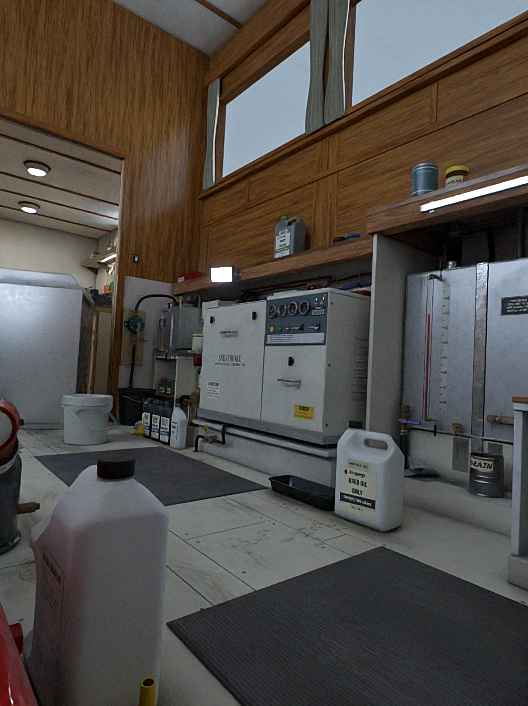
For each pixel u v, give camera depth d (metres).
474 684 0.641
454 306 1.648
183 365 3.111
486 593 0.914
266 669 0.649
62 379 2.737
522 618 0.825
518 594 0.924
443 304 1.681
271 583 0.917
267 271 2.570
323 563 1.025
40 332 2.709
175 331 3.146
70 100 3.026
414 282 1.787
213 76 3.576
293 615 0.795
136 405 3.044
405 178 2.147
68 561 0.499
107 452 2.116
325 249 2.217
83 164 3.568
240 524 1.250
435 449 1.674
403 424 1.735
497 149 1.810
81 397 2.270
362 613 0.814
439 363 1.680
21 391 2.672
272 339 1.858
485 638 0.756
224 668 0.647
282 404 1.785
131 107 3.298
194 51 3.636
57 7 2.973
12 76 2.805
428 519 1.378
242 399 1.997
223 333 2.130
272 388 1.840
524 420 0.990
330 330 1.629
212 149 3.535
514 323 1.480
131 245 3.300
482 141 1.861
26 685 0.182
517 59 1.772
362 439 1.344
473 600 0.882
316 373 1.649
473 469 1.409
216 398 2.164
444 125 1.994
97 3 3.140
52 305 2.731
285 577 0.946
